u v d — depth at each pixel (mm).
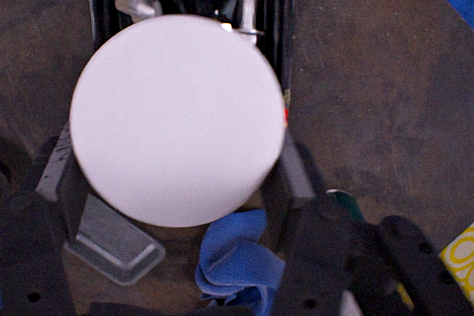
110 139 106
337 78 376
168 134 106
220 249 470
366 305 89
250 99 105
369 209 438
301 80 383
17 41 404
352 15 346
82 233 510
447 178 405
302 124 403
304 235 83
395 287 92
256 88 104
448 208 422
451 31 334
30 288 65
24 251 78
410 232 81
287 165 106
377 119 388
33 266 69
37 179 105
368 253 85
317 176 108
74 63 407
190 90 104
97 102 104
